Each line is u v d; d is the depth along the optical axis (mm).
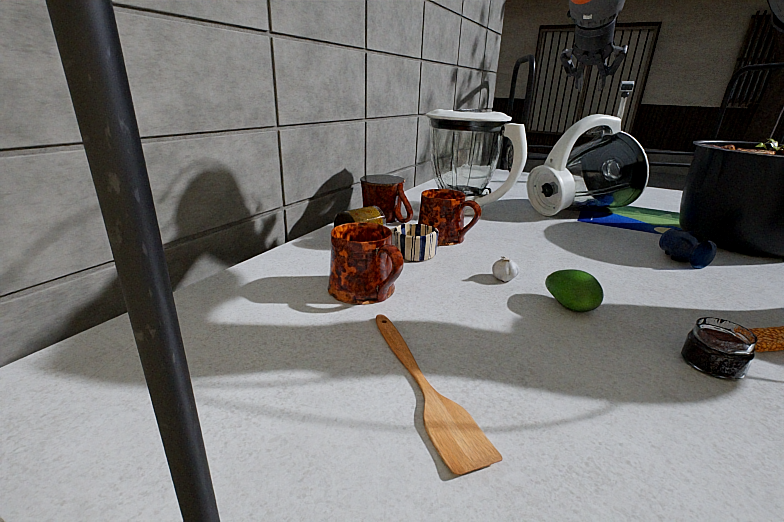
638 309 700
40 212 598
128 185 149
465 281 779
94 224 665
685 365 558
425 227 903
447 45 1725
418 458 403
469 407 470
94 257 676
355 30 1155
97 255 680
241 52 840
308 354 552
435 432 426
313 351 558
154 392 185
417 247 838
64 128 601
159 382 183
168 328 177
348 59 1156
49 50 566
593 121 1136
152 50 686
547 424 450
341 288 682
